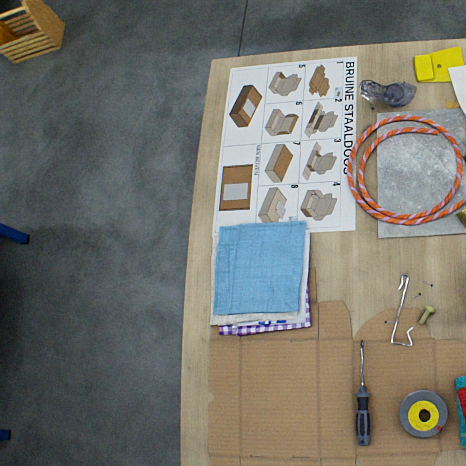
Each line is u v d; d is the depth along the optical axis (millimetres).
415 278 933
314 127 1039
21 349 1706
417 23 2144
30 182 1949
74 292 1784
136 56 2144
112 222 1879
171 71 2106
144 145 1988
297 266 922
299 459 827
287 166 1012
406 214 963
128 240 1852
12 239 1781
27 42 2076
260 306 899
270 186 999
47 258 1832
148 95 2069
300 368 880
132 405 1642
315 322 908
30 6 1957
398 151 1013
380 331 901
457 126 1029
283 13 2187
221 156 1024
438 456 828
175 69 2109
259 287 913
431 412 832
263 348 893
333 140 1028
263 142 1031
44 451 1573
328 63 1090
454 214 968
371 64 1087
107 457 1576
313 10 2186
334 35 2136
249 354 889
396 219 958
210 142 1036
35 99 2094
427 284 929
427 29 2132
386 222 966
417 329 901
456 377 871
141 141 1995
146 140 1996
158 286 1790
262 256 936
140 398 1651
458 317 908
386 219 958
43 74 2141
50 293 1783
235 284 917
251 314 899
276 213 980
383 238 960
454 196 980
